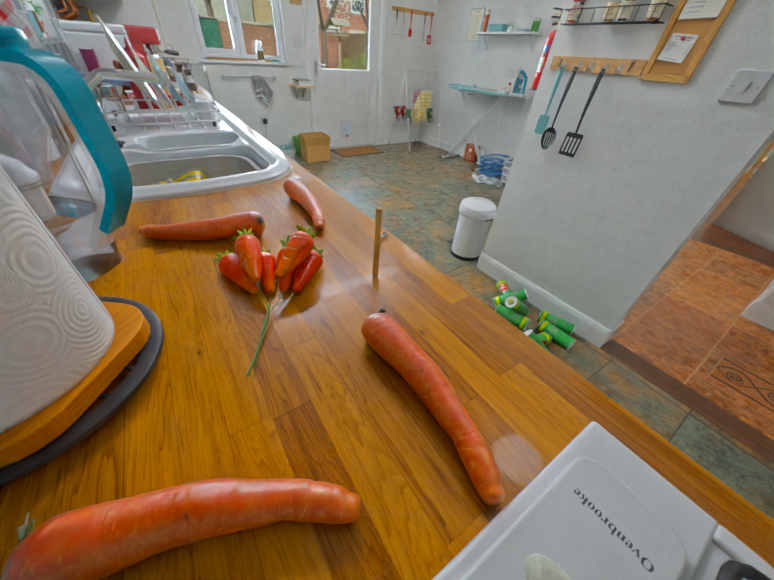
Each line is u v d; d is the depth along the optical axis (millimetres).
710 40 955
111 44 863
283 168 721
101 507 168
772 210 2543
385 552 184
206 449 224
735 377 1455
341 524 193
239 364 286
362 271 418
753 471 1110
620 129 1223
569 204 1475
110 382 242
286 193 598
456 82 4195
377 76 4215
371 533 191
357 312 352
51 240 214
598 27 1183
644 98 1135
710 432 1222
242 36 3236
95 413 224
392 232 2441
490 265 1992
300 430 240
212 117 1044
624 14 1076
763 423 1268
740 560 181
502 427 251
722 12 920
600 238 1406
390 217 2664
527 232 1710
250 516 176
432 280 411
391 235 506
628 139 1211
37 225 202
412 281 406
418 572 178
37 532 155
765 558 192
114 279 374
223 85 3312
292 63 3546
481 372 294
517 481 219
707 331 1707
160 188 572
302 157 3900
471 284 1936
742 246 2599
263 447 228
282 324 330
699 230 2818
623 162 1247
